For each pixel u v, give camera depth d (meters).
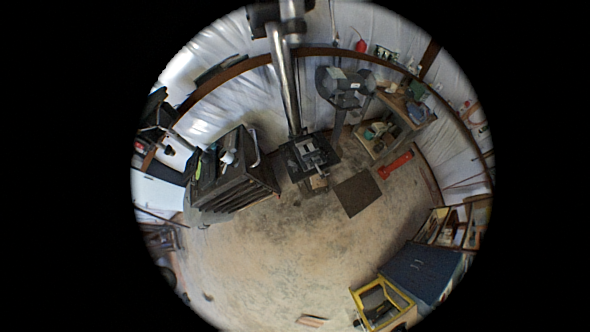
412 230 0.984
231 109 0.582
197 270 0.597
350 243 1.014
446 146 0.802
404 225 1.032
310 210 1.165
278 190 1.019
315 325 0.433
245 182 0.533
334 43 0.141
